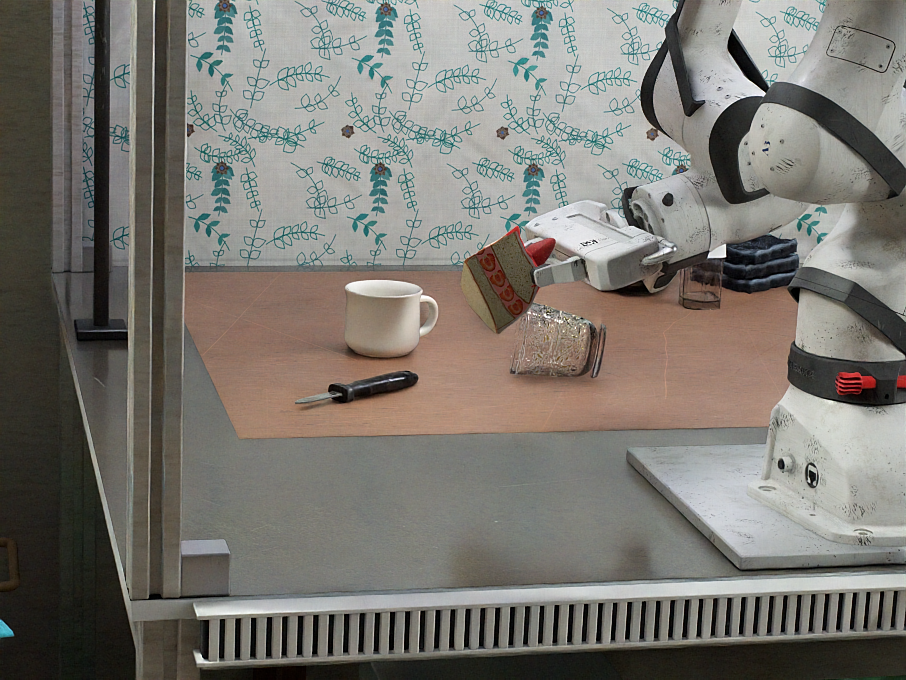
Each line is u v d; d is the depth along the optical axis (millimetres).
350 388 2301
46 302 3340
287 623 1713
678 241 2166
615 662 3702
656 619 1786
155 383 1679
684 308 2831
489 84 2997
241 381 2374
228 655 1706
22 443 3386
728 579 1822
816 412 1945
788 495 1973
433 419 2257
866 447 1901
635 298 2878
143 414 1674
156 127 1631
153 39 1606
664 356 2569
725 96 2132
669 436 2234
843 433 1916
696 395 2398
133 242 1640
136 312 1653
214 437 2161
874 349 1933
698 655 3734
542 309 2423
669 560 1856
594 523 1946
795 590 1805
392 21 2945
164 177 1642
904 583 1833
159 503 1703
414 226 3022
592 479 2076
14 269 3317
